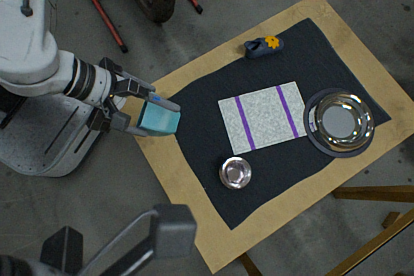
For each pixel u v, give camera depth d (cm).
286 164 64.3
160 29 138.3
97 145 122.6
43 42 28.9
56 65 31.0
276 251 111.5
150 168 120.0
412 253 55.3
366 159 64.8
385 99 68.8
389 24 139.9
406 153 122.3
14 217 114.4
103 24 139.0
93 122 40.8
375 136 66.3
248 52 68.7
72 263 14.9
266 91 68.6
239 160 57.3
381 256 55.2
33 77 28.9
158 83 69.6
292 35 73.3
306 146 65.4
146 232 113.2
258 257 110.9
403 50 136.0
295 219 114.8
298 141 65.7
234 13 141.0
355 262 55.8
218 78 69.8
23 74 27.7
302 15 75.1
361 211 115.7
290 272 109.5
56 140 96.4
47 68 29.3
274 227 60.7
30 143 96.1
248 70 70.4
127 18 139.9
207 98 68.5
